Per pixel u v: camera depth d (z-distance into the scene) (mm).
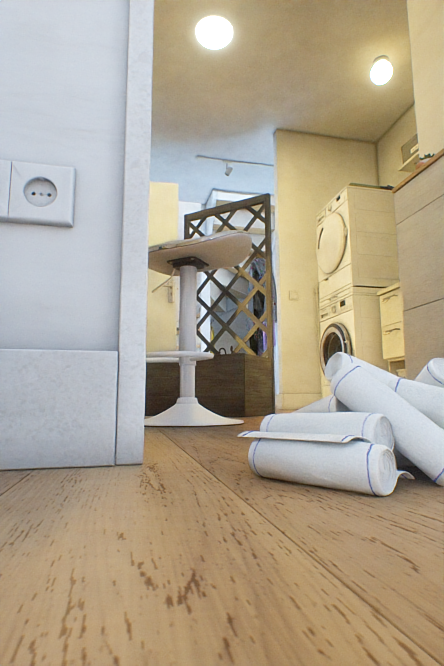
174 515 293
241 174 5152
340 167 4393
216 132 4345
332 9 2986
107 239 570
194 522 275
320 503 325
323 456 371
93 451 510
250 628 147
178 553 219
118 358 540
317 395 3946
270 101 3900
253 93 3797
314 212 4247
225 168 5018
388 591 174
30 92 577
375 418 385
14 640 140
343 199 3564
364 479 342
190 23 3091
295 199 4221
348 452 358
